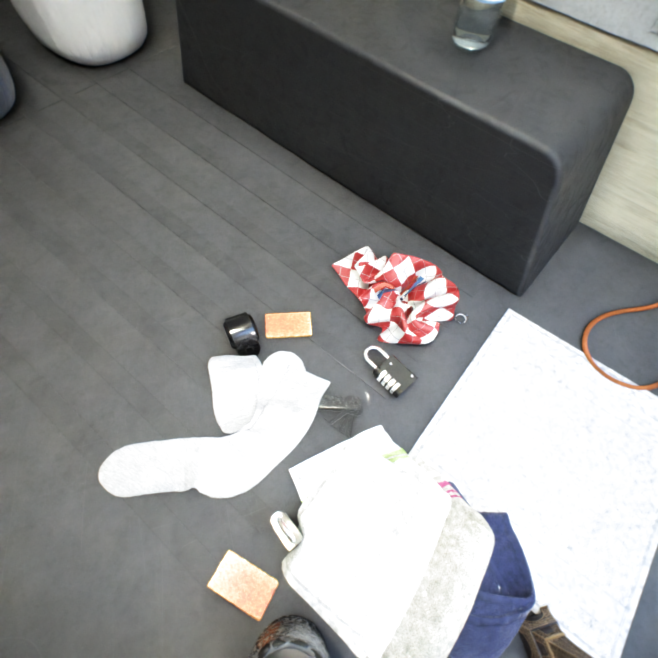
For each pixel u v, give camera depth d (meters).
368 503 0.538
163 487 0.581
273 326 0.707
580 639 0.529
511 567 0.525
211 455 0.605
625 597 0.553
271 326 0.707
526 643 0.520
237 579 0.534
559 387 0.688
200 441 0.612
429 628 0.469
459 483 0.607
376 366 0.674
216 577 0.534
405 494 0.516
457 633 0.473
